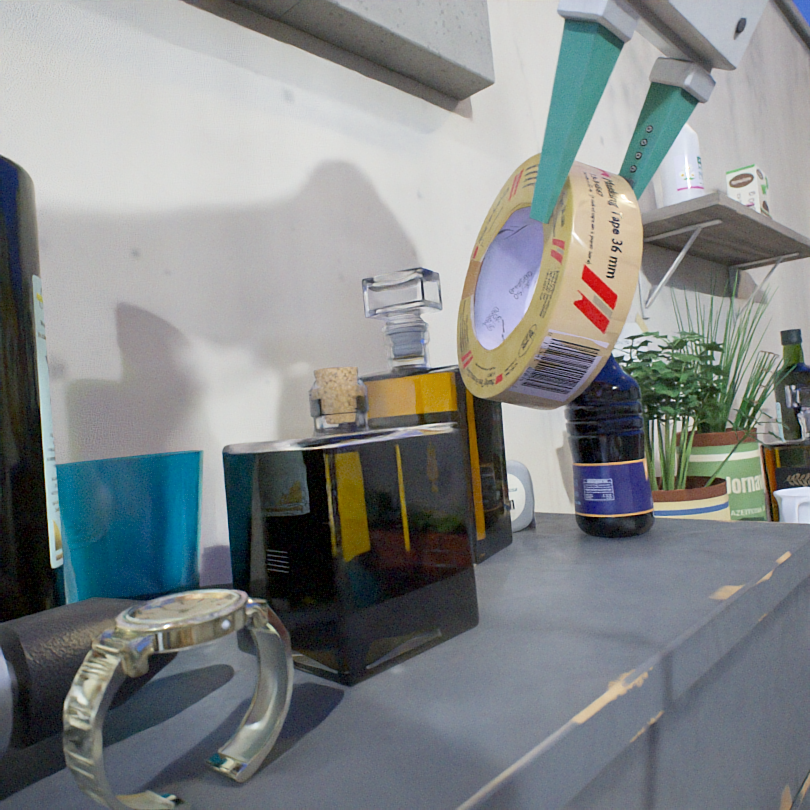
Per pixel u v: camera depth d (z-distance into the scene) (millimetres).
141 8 493
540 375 310
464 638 323
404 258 678
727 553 440
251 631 237
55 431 425
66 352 434
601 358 306
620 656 284
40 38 440
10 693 211
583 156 981
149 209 484
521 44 882
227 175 535
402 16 630
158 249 486
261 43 571
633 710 260
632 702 260
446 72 701
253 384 534
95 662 188
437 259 717
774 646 413
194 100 519
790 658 434
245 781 211
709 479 787
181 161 506
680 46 304
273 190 566
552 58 939
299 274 578
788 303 1730
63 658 226
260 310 545
